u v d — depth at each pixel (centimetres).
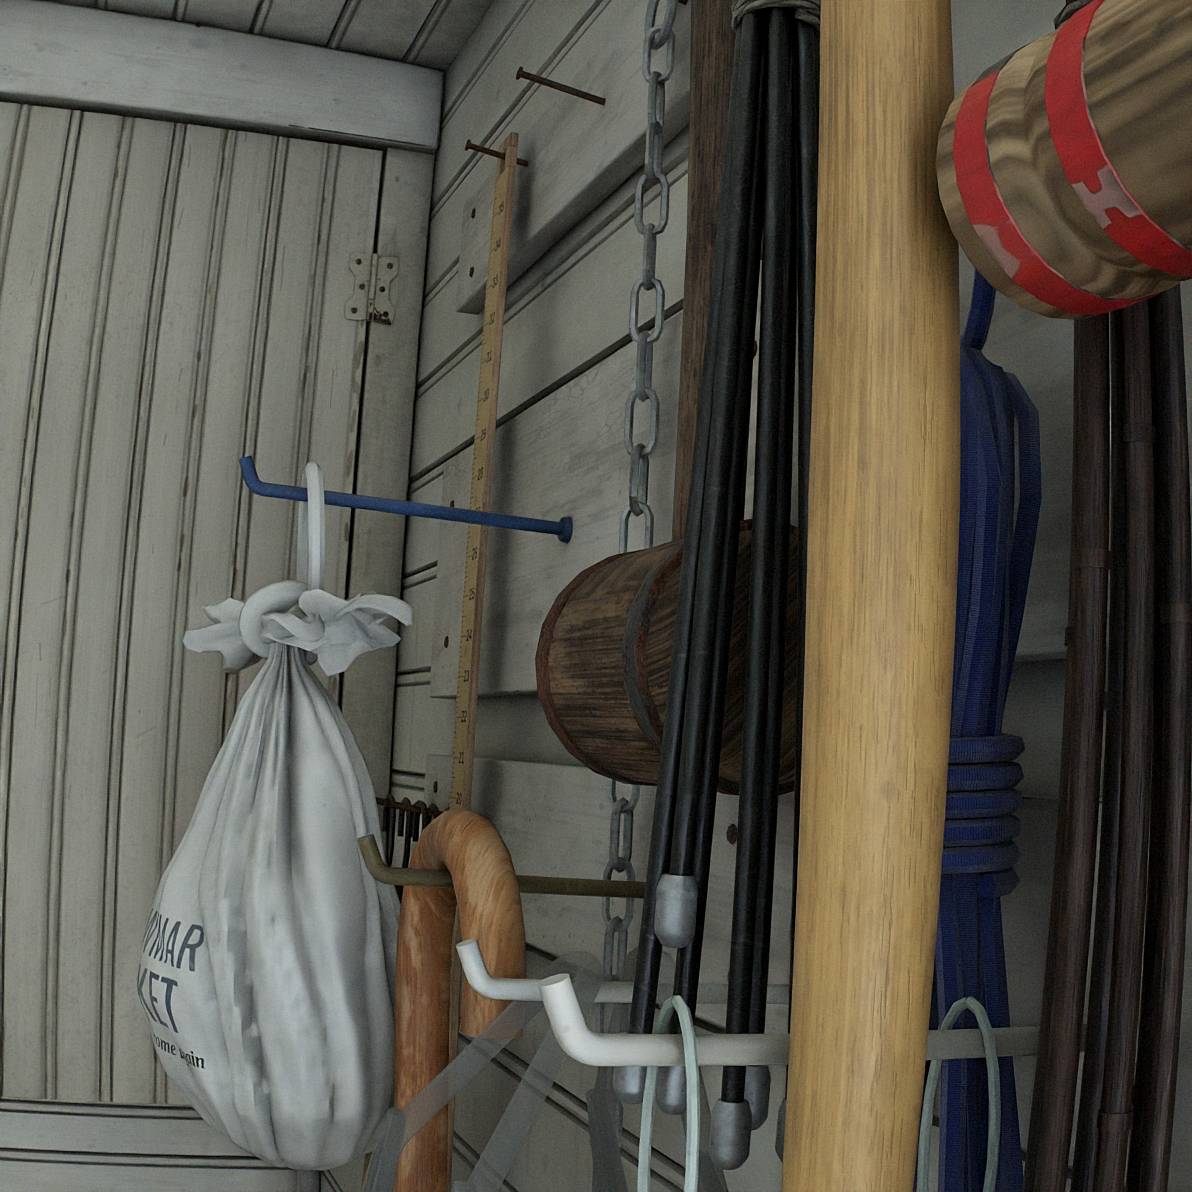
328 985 64.2
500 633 91.6
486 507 91.3
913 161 30.8
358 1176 128.2
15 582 115.3
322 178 126.9
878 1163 28.7
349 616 70.9
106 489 118.6
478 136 117.0
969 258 29.1
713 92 53.7
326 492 76.5
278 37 125.7
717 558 41.9
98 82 119.2
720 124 53.5
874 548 29.9
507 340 103.2
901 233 30.5
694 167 54.0
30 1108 137.3
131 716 117.9
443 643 104.6
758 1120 42.0
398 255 128.9
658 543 69.0
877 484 30.0
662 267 76.8
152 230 121.4
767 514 41.9
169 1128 142.0
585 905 73.9
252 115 123.9
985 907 38.3
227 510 122.0
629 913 65.7
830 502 30.5
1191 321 36.1
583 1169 76.4
